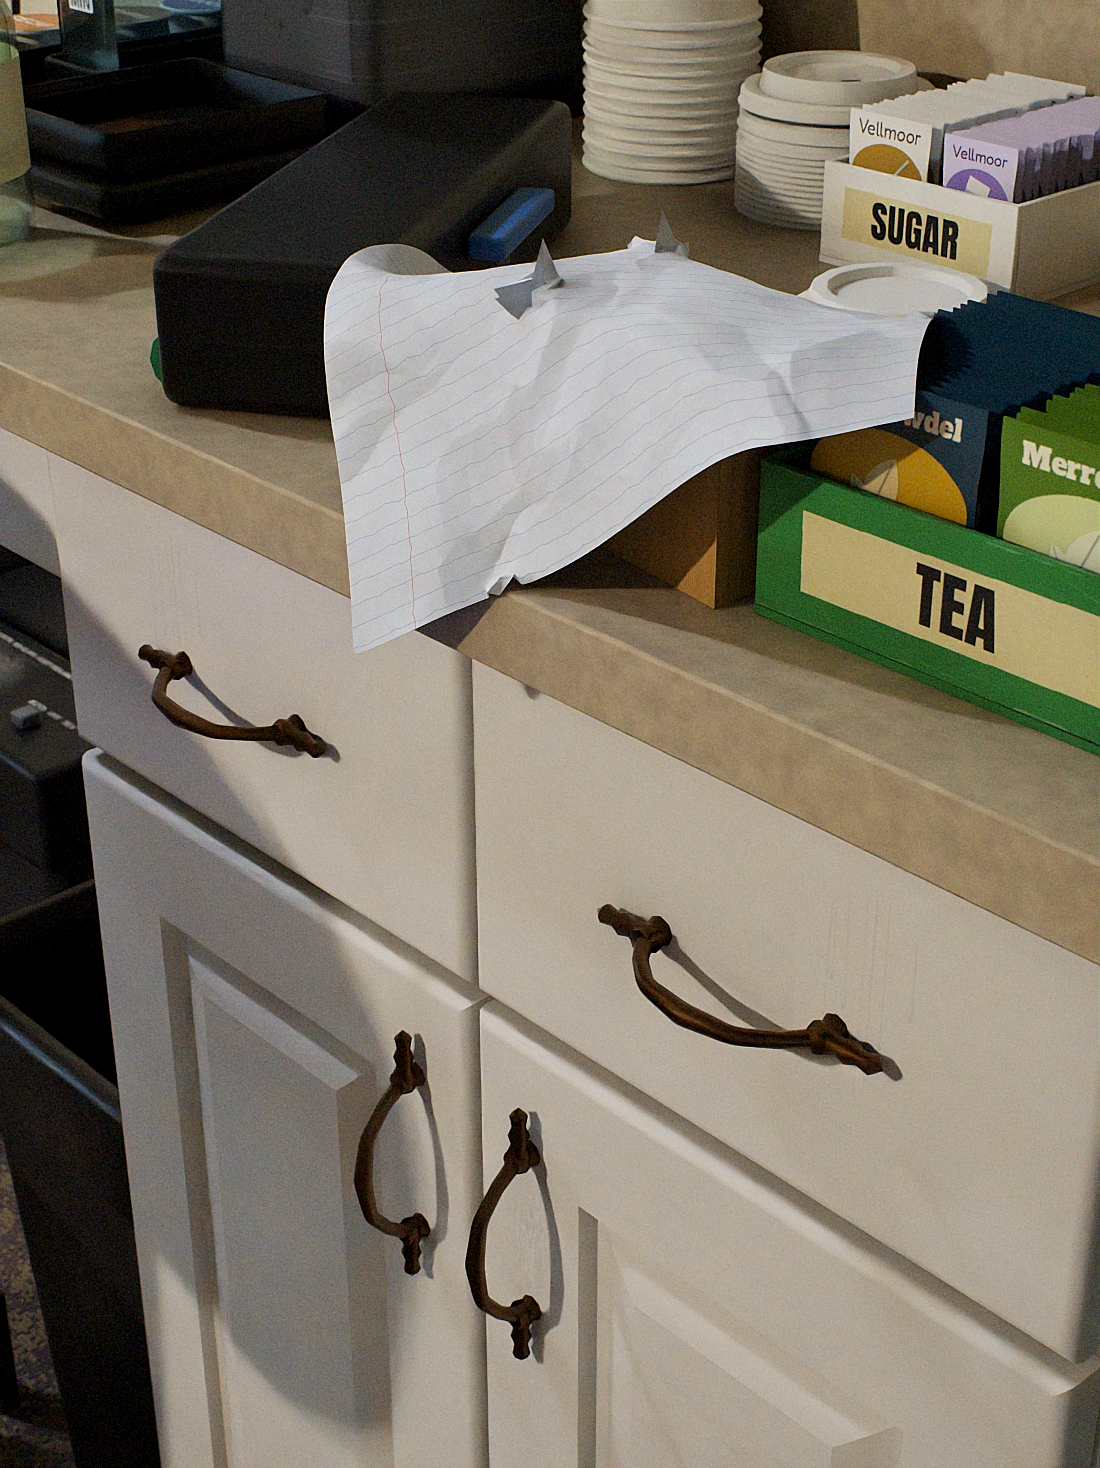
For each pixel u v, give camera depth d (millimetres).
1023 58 1073
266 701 894
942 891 651
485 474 728
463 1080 877
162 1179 1111
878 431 645
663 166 1133
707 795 714
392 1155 936
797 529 669
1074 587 600
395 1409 1007
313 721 873
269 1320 1074
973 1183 681
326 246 830
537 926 806
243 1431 1138
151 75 1183
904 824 611
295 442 822
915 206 972
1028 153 946
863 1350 746
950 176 964
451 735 808
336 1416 1054
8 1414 1627
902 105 1002
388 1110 892
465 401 739
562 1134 837
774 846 698
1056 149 957
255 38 1185
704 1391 823
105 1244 1362
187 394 846
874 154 991
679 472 659
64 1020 1464
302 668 866
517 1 1180
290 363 829
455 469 736
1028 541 618
